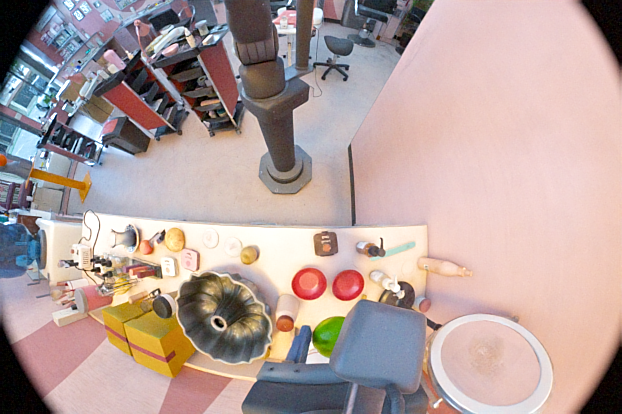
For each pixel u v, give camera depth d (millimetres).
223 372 230
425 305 358
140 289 297
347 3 1430
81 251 215
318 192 1268
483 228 238
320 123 1384
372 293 390
